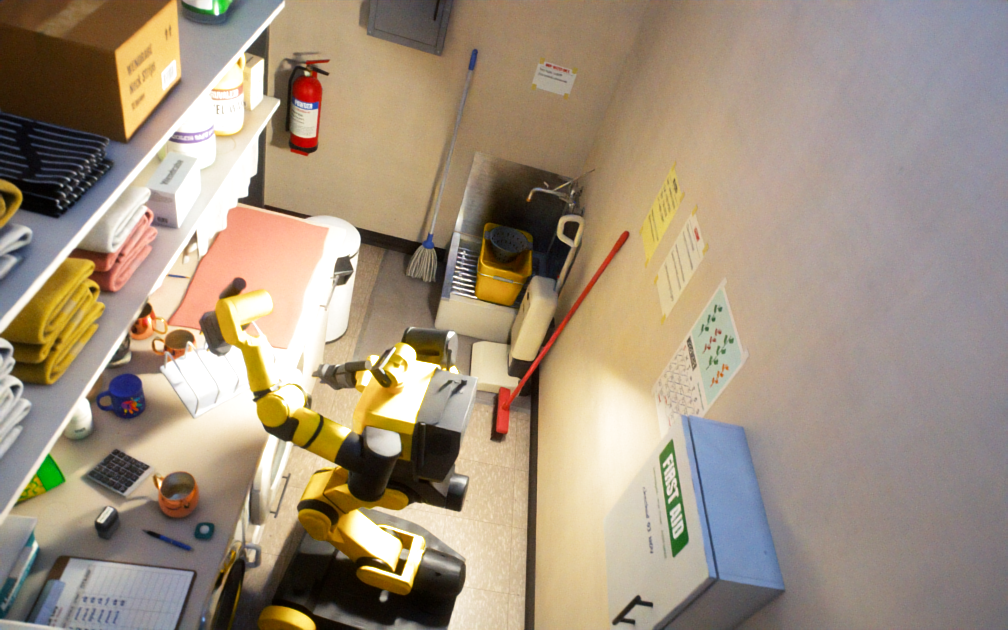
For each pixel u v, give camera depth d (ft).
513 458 10.584
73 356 4.408
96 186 4.082
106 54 4.023
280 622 7.379
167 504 5.331
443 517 9.512
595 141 11.428
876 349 3.537
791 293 4.464
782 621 3.772
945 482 2.914
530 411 11.373
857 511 3.399
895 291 3.495
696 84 7.179
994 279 2.905
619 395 7.336
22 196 3.471
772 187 5.043
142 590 5.058
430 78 10.903
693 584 3.884
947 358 3.060
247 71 6.822
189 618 5.032
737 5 6.538
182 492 5.688
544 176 12.078
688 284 6.185
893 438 3.274
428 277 12.857
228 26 6.002
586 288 8.959
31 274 3.483
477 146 11.724
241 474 5.968
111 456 5.714
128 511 5.459
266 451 7.052
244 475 5.969
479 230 12.954
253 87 6.990
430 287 12.870
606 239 9.320
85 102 4.238
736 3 6.575
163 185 5.373
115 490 5.514
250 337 5.221
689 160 6.877
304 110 10.767
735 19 6.508
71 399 4.236
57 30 4.000
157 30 4.531
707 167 6.369
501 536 9.557
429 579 7.703
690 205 6.575
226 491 5.817
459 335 12.176
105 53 4.018
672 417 5.849
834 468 3.646
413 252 13.371
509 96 11.068
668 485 4.511
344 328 11.302
